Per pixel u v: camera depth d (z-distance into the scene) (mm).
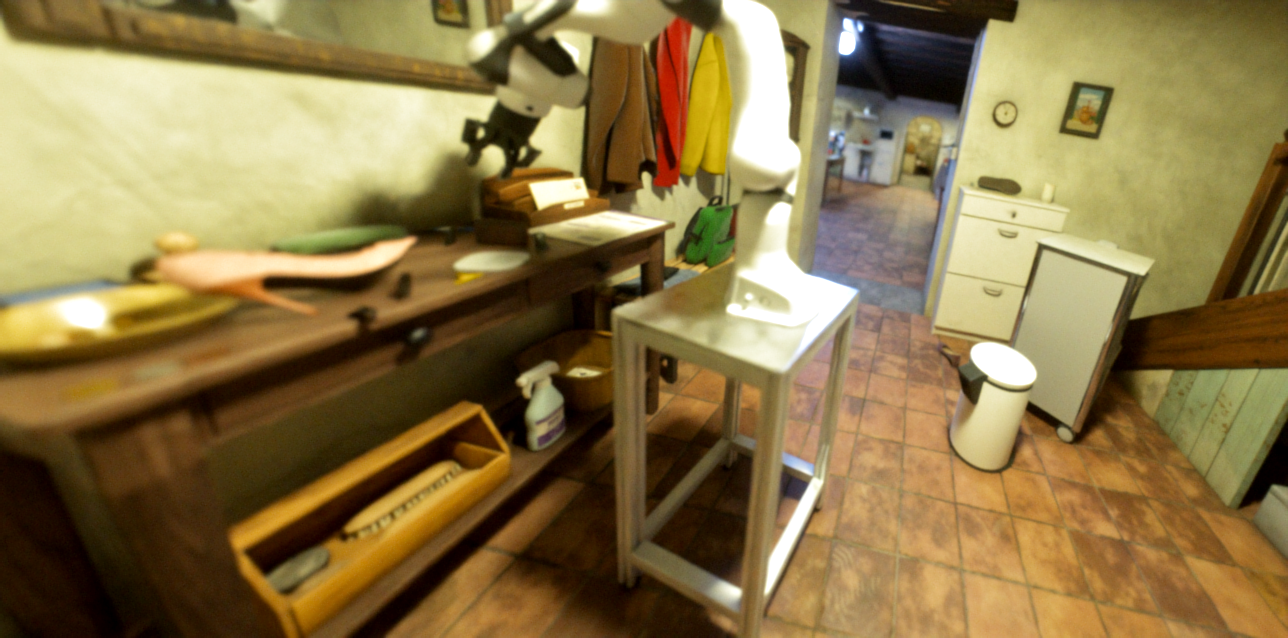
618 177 1224
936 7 2067
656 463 1183
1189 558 1185
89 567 513
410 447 734
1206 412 1571
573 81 728
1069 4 2006
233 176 603
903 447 1420
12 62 444
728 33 639
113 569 566
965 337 2321
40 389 368
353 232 708
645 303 726
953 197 2324
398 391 866
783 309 745
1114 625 971
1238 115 2064
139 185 531
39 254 477
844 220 4854
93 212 504
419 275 671
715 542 997
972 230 2114
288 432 712
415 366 888
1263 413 1345
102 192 507
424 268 696
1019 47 2083
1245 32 1963
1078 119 2127
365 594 658
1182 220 2230
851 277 2988
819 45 2179
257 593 561
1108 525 1248
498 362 1081
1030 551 1119
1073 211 2277
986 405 1314
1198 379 1641
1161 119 2104
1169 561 1164
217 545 463
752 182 634
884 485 1249
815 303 835
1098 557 1137
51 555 487
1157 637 962
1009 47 2087
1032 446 1538
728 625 840
